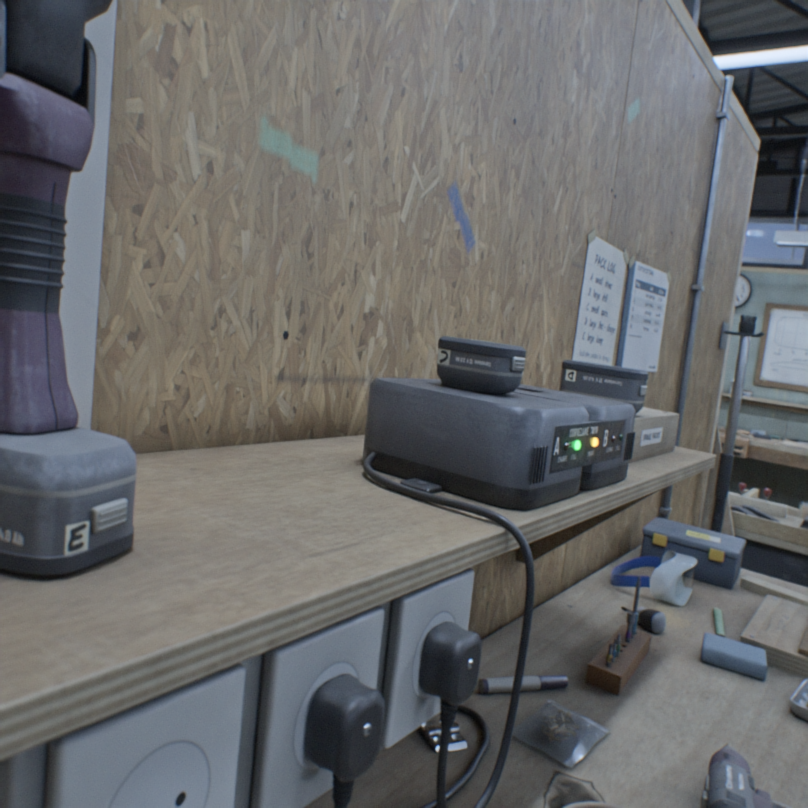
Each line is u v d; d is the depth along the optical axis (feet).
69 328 1.542
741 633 4.087
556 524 1.803
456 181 2.826
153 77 1.695
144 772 0.859
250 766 1.060
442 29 2.604
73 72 1.056
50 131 0.989
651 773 2.595
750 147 7.024
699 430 7.008
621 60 4.023
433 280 2.795
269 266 2.083
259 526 1.338
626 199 4.414
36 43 0.984
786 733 3.016
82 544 1.000
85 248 1.545
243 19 1.882
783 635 3.853
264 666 1.040
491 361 1.916
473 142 2.886
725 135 6.162
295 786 1.107
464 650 1.337
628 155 4.332
